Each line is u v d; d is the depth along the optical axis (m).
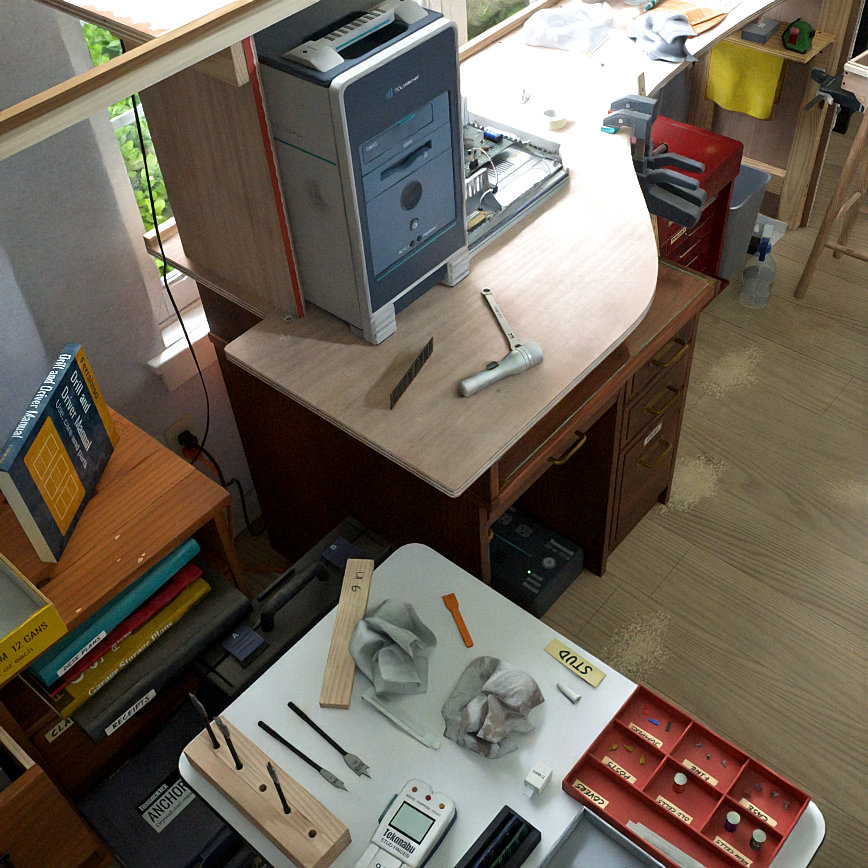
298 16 1.352
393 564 1.439
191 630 1.511
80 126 1.576
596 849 1.138
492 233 1.661
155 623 1.497
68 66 1.516
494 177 1.778
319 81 1.227
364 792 1.205
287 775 1.187
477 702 1.242
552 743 1.234
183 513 1.530
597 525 2.084
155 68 1.135
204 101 1.380
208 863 1.519
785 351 2.664
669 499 2.337
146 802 1.540
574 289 1.572
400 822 1.146
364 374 1.464
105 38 3.415
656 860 1.104
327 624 1.375
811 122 2.791
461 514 1.607
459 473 1.318
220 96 1.346
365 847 1.159
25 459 1.373
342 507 1.907
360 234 1.360
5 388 1.685
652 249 1.632
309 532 2.096
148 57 1.122
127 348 1.851
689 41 2.135
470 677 1.296
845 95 2.568
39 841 1.351
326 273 1.472
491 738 1.193
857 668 2.004
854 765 1.866
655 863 1.104
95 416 1.564
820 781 1.849
